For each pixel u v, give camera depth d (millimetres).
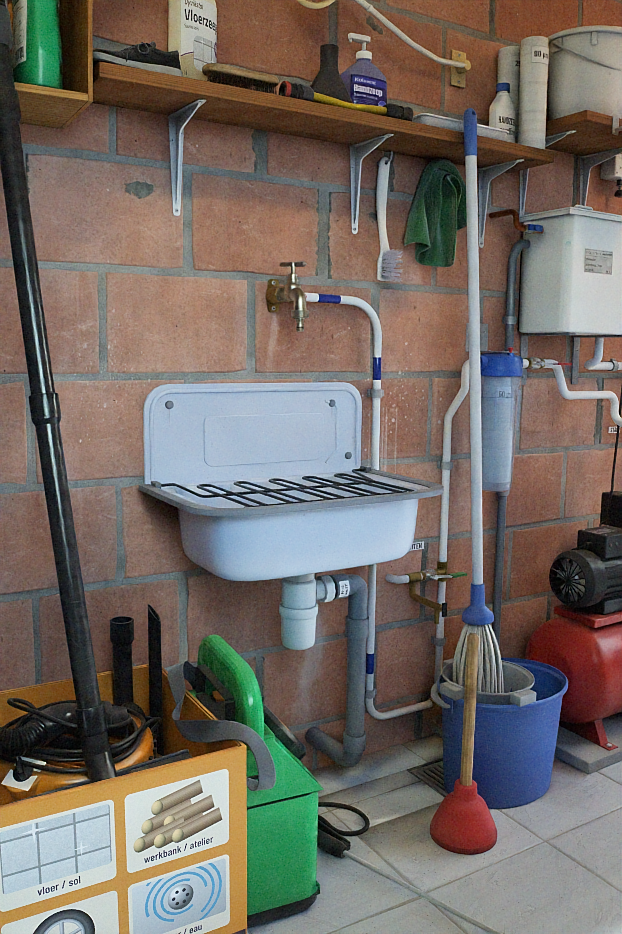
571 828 1626
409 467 1893
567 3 1977
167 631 1624
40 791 1123
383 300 1796
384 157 1719
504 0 1872
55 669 1513
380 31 1706
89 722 1115
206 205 1554
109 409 1507
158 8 1458
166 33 1472
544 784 1743
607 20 2055
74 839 1057
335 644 1845
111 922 1099
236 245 1597
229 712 1291
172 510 1596
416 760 1905
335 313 1737
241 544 1358
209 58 1445
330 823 1641
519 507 2097
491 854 1539
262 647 1745
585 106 1804
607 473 2266
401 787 1786
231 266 1597
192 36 1411
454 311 1906
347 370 1771
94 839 1072
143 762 1149
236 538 1356
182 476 1585
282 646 1773
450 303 1897
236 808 1183
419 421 1890
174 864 1140
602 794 1754
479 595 1735
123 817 1090
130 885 1108
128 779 1087
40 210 1398
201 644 1452
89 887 1076
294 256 1667
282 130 1588
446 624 2015
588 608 1981
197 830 1153
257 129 1582
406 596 1937
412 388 1868
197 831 1153
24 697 1367
